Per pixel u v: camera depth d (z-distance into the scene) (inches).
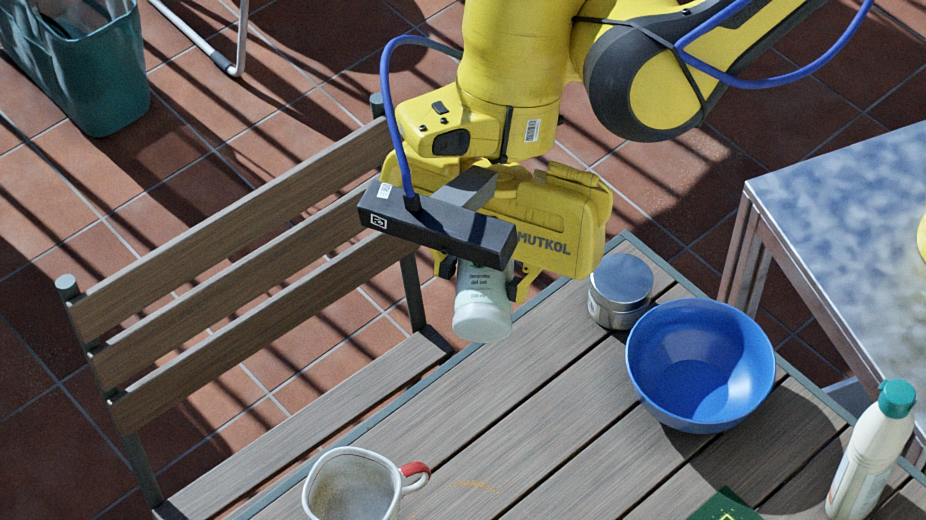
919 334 65.71
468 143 46.99
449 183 46.99
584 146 111.60
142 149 110.98
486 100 46.67
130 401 67.25
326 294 72.24
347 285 72.91
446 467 62.19
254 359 99.77
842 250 68.51
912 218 69.70
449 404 64.06
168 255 64.19
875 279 67.52
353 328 101.38
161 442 95.84
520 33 45.39
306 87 115.00
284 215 67.56
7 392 98.01
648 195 108.77
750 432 63.36
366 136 68.40
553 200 48.37
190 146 111.21
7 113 113.04
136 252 105.18
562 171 48.36
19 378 98.67
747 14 43.43
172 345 67.16
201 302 66.96
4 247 105.28
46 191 108.43
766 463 62.46
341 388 77.21
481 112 46.93
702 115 44.60
